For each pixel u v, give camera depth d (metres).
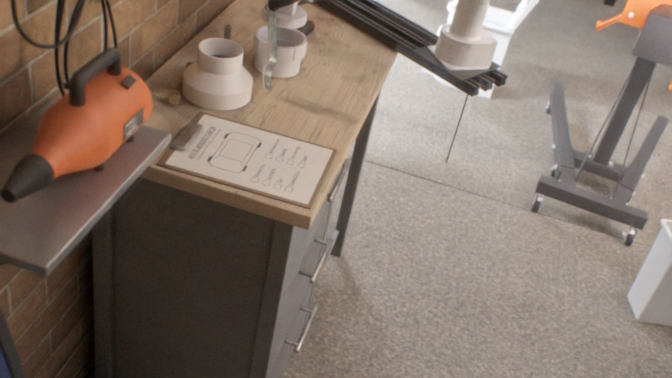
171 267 1.678
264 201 1.457
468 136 3.586
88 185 1.217
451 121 3.673
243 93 1.702
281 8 1.790
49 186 1.198
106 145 1.191
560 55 4.556
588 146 3.710
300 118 1.726
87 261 1.785
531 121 3.816
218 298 1.691
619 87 4.332
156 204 1.586
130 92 1.259
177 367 1.867
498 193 3.240
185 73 1.708
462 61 1.985
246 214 1.534
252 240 1.568
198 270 1.660
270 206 1.456
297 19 1.787
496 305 2.667
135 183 1.570
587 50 4.693
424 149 3.423
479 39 1.986
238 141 1.601
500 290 2.735
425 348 2.443
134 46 1.679
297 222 1.459
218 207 1.544
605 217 3.234
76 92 1.154
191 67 1.705
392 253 2.797
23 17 1.239
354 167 2.497
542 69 4.348
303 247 1.728
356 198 3.033
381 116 3.595
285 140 1.635
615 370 2.512
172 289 1.716
